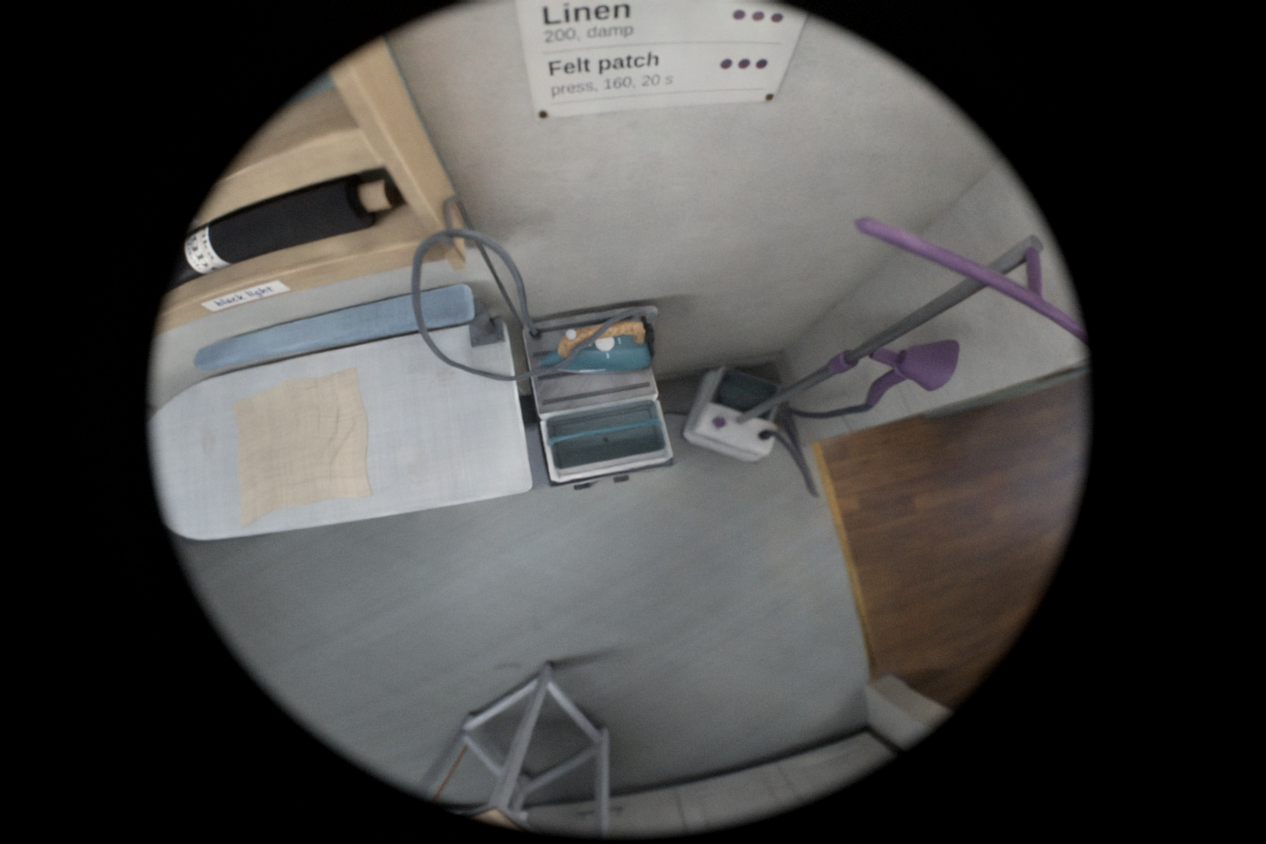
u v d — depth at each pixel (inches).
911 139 22.72
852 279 43.92
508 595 62.11
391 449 32.17
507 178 21.83
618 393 33.74
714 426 58.57
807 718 58.23
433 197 17.13
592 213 26.28
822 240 34.52
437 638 60.11
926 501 67.16
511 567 63.16
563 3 12.57
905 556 64.82
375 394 33.23
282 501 30.80
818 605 62.74
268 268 18.63
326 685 57.23
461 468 31.97
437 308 29.03
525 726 40.47
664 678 59.64
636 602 62.38
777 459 68.38
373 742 55.19
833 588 63.43
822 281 43.24
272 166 11.96
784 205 28.70
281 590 60.70
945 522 66.32
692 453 68.26
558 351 31.63
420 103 16.04
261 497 30.81
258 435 32.05
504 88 16.31
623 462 35.15
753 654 60.75
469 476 31.84
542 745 56.55
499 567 63.10
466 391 33.49
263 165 11.74
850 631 61.75
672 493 66.58
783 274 40.07
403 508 31.09
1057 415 71.87
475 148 19.31
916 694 51.58
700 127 20.52
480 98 16.55
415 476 31.71
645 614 61.97
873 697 56.48
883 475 68.13
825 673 60.07
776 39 15.23
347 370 33.62
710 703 58.78
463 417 32.96
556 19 13.29
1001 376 30.53
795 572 63.97
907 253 37.89
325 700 56.52
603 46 14.91
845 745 52.60
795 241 34.06
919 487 67.74
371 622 60.25
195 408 32.43
